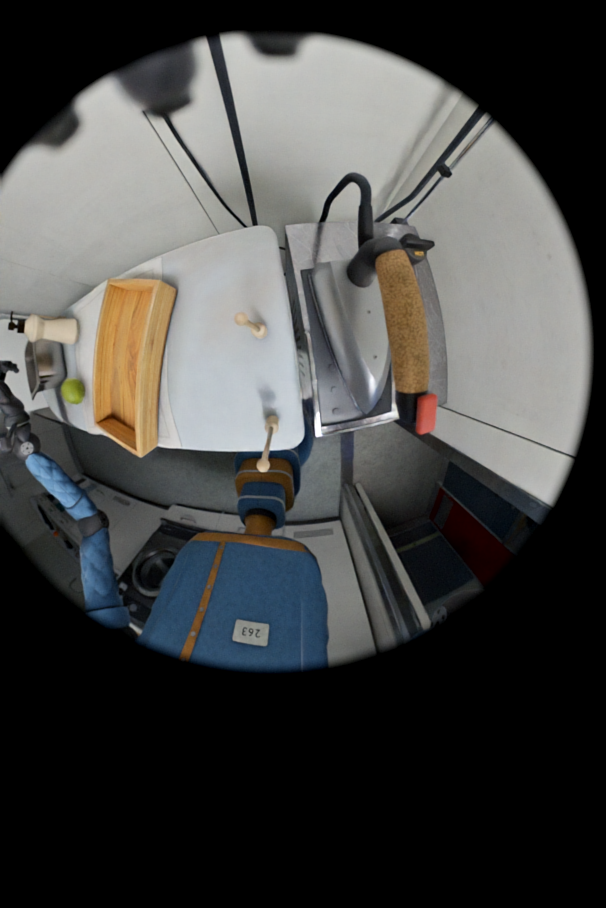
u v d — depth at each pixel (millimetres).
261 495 492
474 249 134
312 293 222
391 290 105
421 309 94
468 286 167
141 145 110
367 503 837
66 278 312
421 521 925
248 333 239
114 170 127
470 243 137
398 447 1048
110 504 1022
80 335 283
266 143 161
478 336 164
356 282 167
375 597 256
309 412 307
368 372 173
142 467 1281
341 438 1095
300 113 109
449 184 122
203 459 1202
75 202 135
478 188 81
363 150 161
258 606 117
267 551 244
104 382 236
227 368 243
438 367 220
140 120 73
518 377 94
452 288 202
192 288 248
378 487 1060
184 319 249
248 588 153
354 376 185
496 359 132
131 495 1311
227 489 1187
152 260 256
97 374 219
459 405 207
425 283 221
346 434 1091
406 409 104
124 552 562
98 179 125
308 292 237
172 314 251
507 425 103
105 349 232
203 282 246
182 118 93
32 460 126
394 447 1052
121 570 405
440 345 220
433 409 87
